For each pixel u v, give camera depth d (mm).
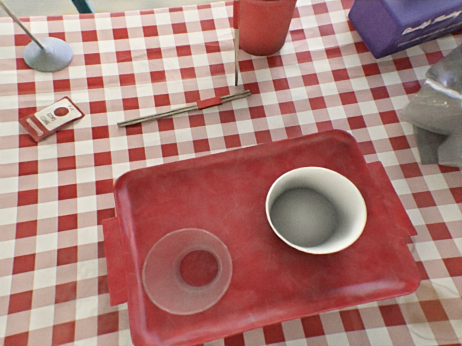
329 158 481
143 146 493
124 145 494
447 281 430
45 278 430
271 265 429
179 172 469
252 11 457
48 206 462
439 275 432
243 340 405
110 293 400
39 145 493
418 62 542
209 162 470
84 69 538
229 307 412
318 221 445
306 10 580
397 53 549
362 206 385
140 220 449
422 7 481
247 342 404
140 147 493
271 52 541
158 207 456
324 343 405
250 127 504
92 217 456
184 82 532
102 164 483
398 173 478
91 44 554
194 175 472
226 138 498
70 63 541
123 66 541
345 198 417
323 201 455
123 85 529
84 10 1055
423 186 472
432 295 424
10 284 429
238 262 430
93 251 441
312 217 447
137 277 419
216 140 497
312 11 579
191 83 532
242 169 475
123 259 413
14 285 428
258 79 535
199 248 436
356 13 544
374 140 496
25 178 475
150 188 465
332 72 538
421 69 537
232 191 464
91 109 514
